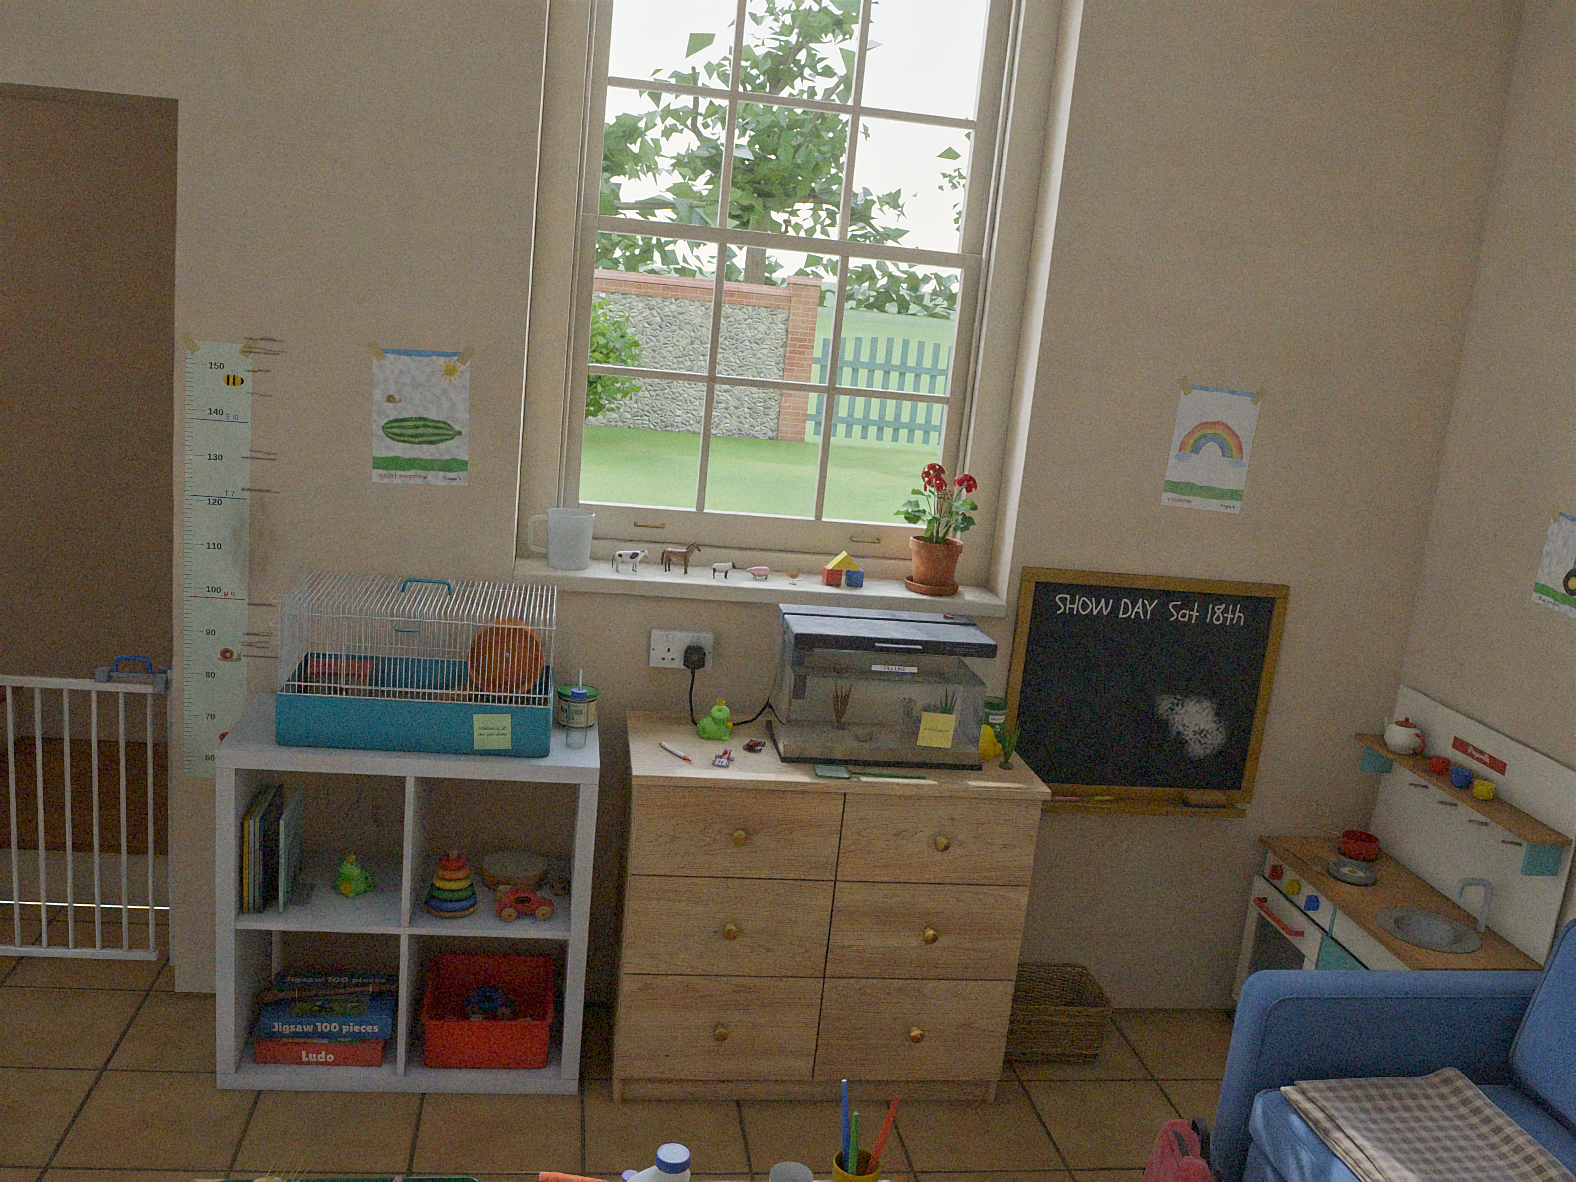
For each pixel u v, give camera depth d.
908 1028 3.049
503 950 3.359
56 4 2.753
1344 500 3.417
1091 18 3.063
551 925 2.956
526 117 2.939
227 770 2.747
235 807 2.773
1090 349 3.235
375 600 2.823
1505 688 3.144
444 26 2.873
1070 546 3.338
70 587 4.190
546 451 3.253
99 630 4.231
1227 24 3.110
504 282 3.009
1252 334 3.285
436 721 2.824
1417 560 3.484
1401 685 3.494
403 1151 2.762
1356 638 3.508
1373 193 3.250
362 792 3.219
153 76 2.812
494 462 3.093
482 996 3.238
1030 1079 3.265
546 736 2.869
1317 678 3.517
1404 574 3.488
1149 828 3.543
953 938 3.014
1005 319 3.342
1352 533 3.440
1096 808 3.403
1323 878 3.300
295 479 3.038
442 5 2.864
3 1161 2.586
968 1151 2.955
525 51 2.908
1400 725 3.365
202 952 3.250
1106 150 3.135
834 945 2.976
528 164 2.961
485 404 3.062
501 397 3.063
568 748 2.953
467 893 2.956
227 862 2.789
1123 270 3.204
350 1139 2.781
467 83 2.906
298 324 2.965
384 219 2.943
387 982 3.152
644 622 3.226
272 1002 3.014
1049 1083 3.253
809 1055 3.028
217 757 2.737
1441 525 3.419
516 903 2.957
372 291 2.973
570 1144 2.844
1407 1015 2.572
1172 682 3.445
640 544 3.367
